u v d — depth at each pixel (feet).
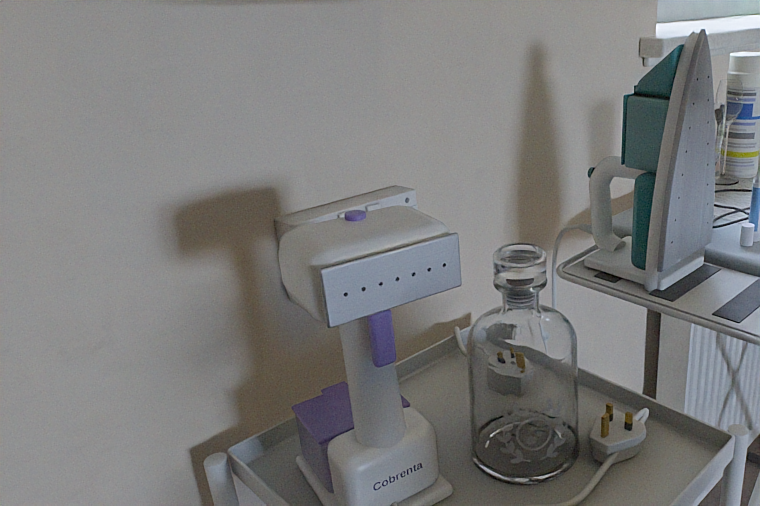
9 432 1.621
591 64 3.040
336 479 1.704
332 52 2.038
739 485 2.065
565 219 3.171
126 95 1.641
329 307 1.324
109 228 1.683
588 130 3.143
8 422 1.614
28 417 1.645
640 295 2.446
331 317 1.333
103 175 1.644
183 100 1.745
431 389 2.364
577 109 3.040
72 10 1.518
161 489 1.951
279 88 1.936
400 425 1.717
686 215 2.435
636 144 2.418
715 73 3.985
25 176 1.525
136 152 1.689
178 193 1.790
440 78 2.385
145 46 1.648
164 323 1.844
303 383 2.246
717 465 1.908
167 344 1.864
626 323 3.876
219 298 1.948
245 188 1.930
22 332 1.592
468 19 2.420
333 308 1.330
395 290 1.412
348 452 1.671
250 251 1.988
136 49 1.634
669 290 2.471
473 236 2.712
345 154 2.159
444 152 2.484
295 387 2.225
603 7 3.008
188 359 1.921
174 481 1.976
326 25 2.002
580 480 1.913
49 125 1.536
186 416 1.957
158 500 1.952
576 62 2.954
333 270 1.306
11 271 1.547
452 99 2.452
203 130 1.801
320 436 1.772
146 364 1.833
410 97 2.304
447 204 2.558
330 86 2.060
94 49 1.568
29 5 1.457
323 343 2.269
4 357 1.577
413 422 1.781
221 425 2.050
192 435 1.985
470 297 2.786
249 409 2.112
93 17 1.552
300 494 1.876
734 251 2.692
